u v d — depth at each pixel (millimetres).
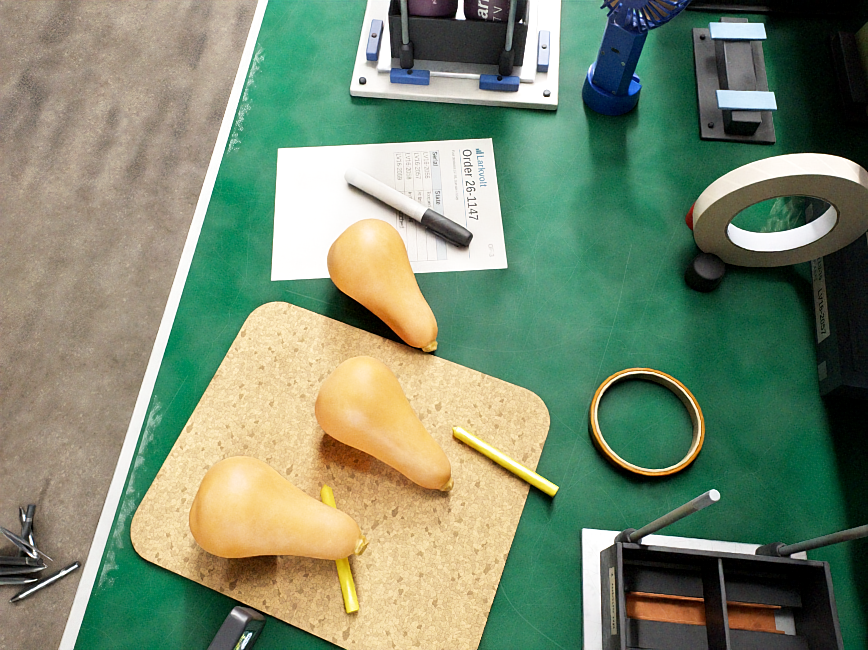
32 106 1758
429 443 483
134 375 1429
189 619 468
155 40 1859
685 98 672
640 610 461
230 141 653
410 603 468
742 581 456
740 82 648
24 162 1678
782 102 668
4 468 1345
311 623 463
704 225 541
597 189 625
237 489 439
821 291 558
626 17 567
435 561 480
